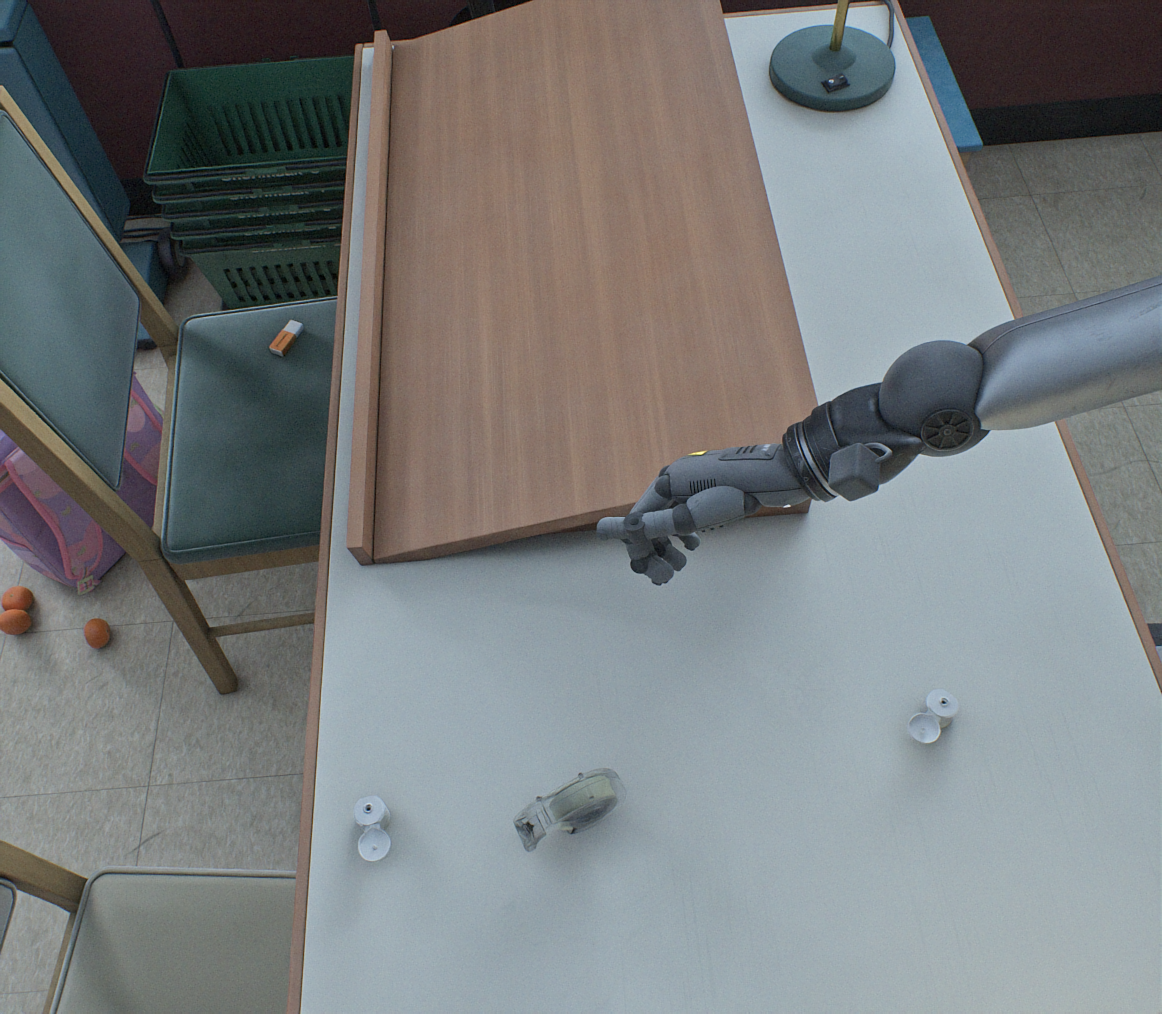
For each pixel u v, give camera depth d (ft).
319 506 4.758
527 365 3.752
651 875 2.965
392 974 2.858
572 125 4.350
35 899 5.464
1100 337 2.079
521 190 4.237
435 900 2.956
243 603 6.341
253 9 6.901
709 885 2.943
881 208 4.343
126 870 3.968
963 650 3.283
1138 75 7.770
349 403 3.926
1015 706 3.178
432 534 3.495
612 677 3.290
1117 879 2.900
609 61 4.493
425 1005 2.813
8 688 6.114
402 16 7.009
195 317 5.480
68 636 6.277
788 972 2.814
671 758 3.142
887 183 4.421
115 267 4.901
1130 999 2.741
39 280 4.199
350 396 3.943
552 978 2.834
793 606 3.392
